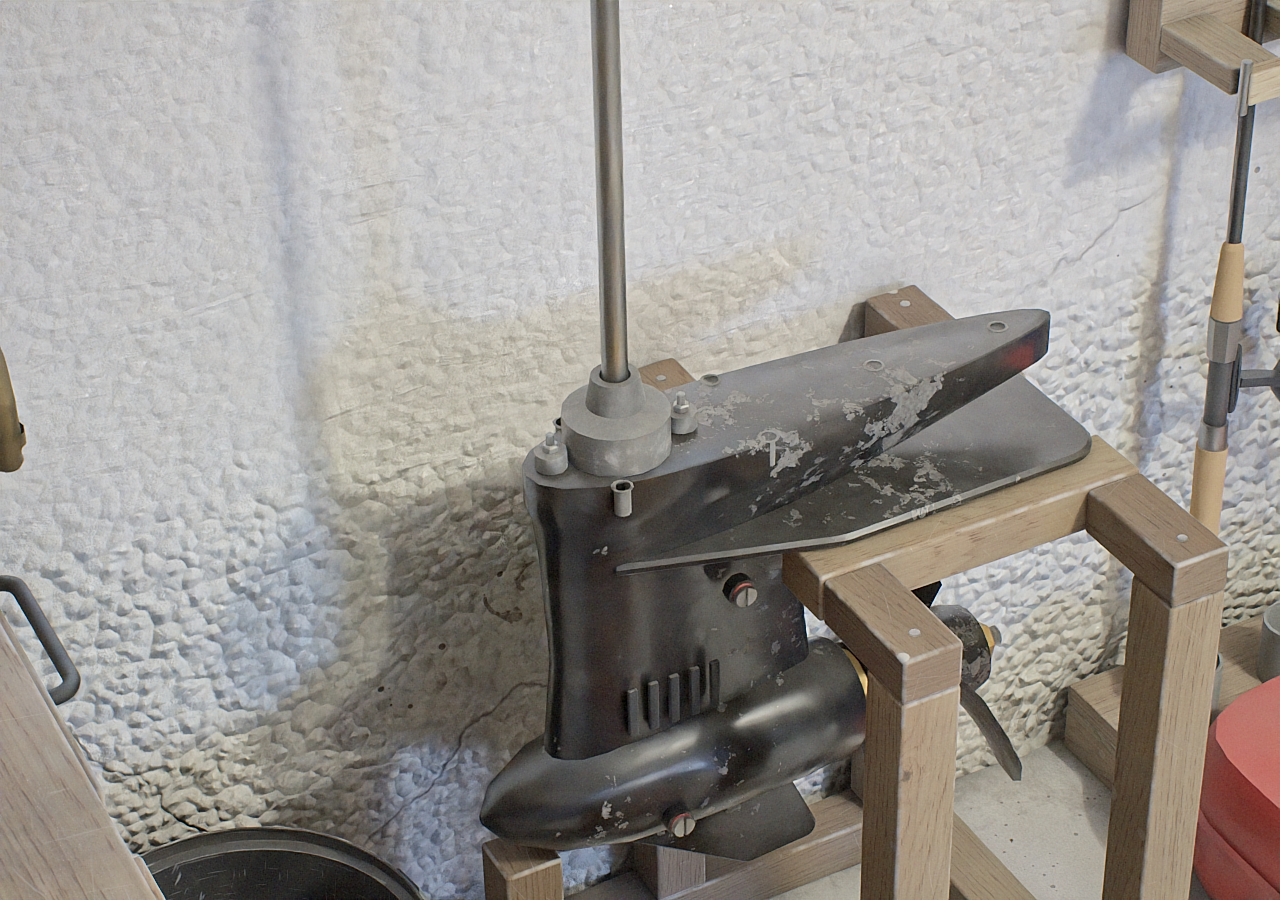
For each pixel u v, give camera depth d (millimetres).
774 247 2110
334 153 1890
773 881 2392
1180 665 1936
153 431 1934
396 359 1999
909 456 1972
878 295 2169
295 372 1965
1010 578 2420
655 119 1997
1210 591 1911
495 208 1971
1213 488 2346
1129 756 2006
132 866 1188
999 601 2430
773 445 1865
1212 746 2321
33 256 1824
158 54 1793
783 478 1893
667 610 1922
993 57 2120
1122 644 2544
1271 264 2381
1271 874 2272
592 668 1927
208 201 1861
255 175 1869
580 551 1862
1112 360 2347
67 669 1497
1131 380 2371
